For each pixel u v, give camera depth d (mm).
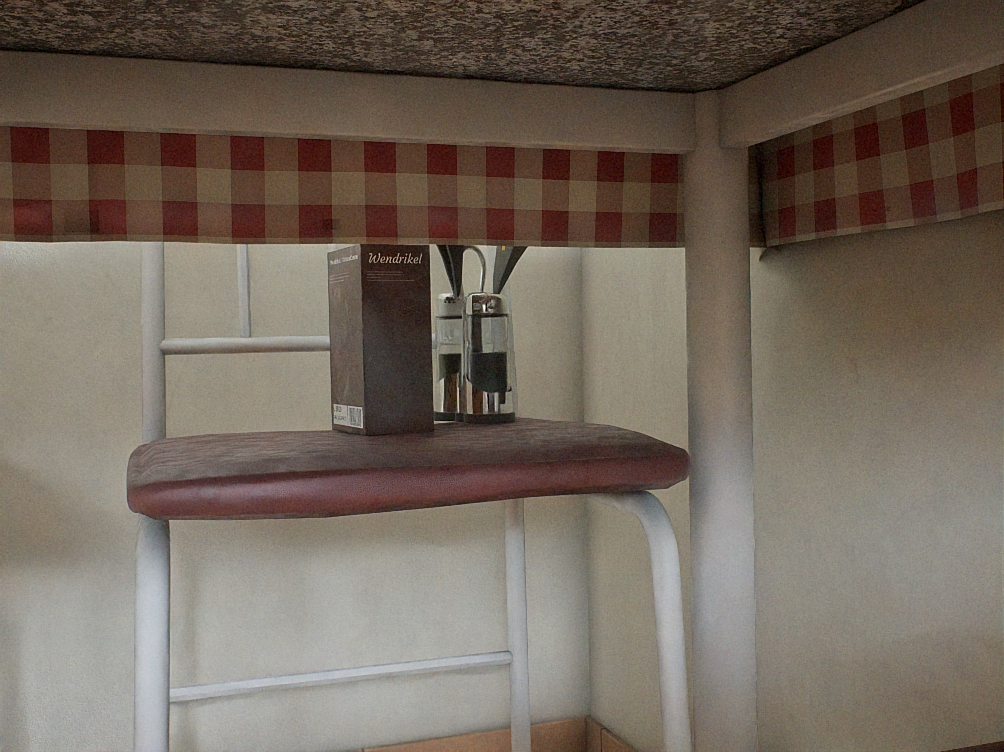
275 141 831
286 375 1274
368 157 849
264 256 1263
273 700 1275
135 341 1218
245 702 1264
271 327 1267
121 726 1219
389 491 718
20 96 681
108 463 1210
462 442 809
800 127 758
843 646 909
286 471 703
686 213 854
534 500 1380
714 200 834
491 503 1361
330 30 657
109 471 1211
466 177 878
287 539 1277
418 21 643
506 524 1162
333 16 630
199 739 1248
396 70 756
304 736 1288
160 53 700
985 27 577
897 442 839
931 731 813
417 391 922
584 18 644
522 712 1181
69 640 1200
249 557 1263
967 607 774
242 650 1262
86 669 1206
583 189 921
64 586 1197
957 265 774
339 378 956
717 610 843
